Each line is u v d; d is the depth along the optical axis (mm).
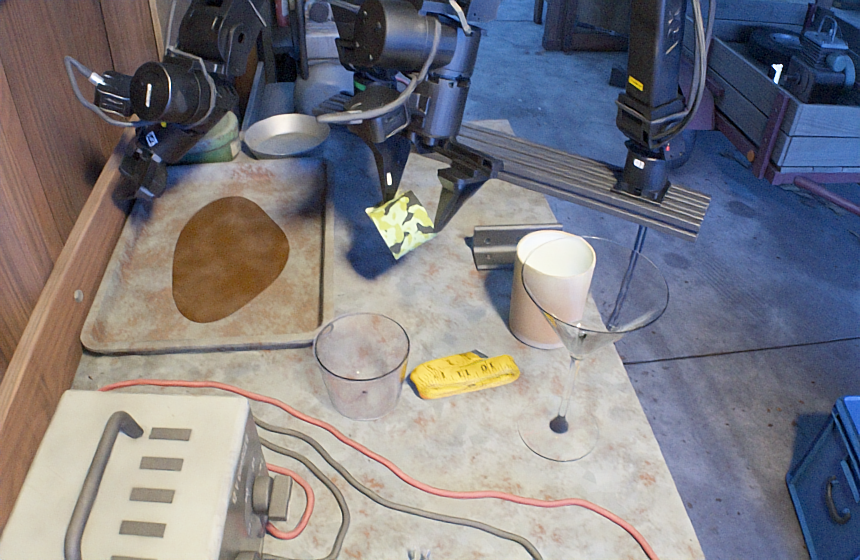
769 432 1695
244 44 681
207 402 460
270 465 569
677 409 1764
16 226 577
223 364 669
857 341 1971
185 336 693
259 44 2874
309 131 1052
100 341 676
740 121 2280
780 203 2612
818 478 1430
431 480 568
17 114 733
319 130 1039
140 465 413
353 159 999
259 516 487
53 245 833
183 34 669
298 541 518
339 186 938
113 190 792
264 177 941
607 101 3327
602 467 579
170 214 873
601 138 2997
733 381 1843
